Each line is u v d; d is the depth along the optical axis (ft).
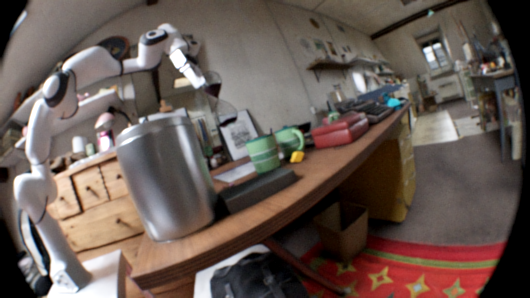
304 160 1.648
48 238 0.438
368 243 2.570
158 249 0.659
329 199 5.244
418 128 7.522
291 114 5.139
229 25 4.531
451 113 6.231
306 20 6.514
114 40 2.794
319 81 6.062
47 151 0.736
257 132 4.324
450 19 3.919
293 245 3.628
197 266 0.569
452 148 3.400
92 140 2.540
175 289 1.883
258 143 1.571
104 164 1.752
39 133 0.599
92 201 1.547
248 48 4.735
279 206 0.841
